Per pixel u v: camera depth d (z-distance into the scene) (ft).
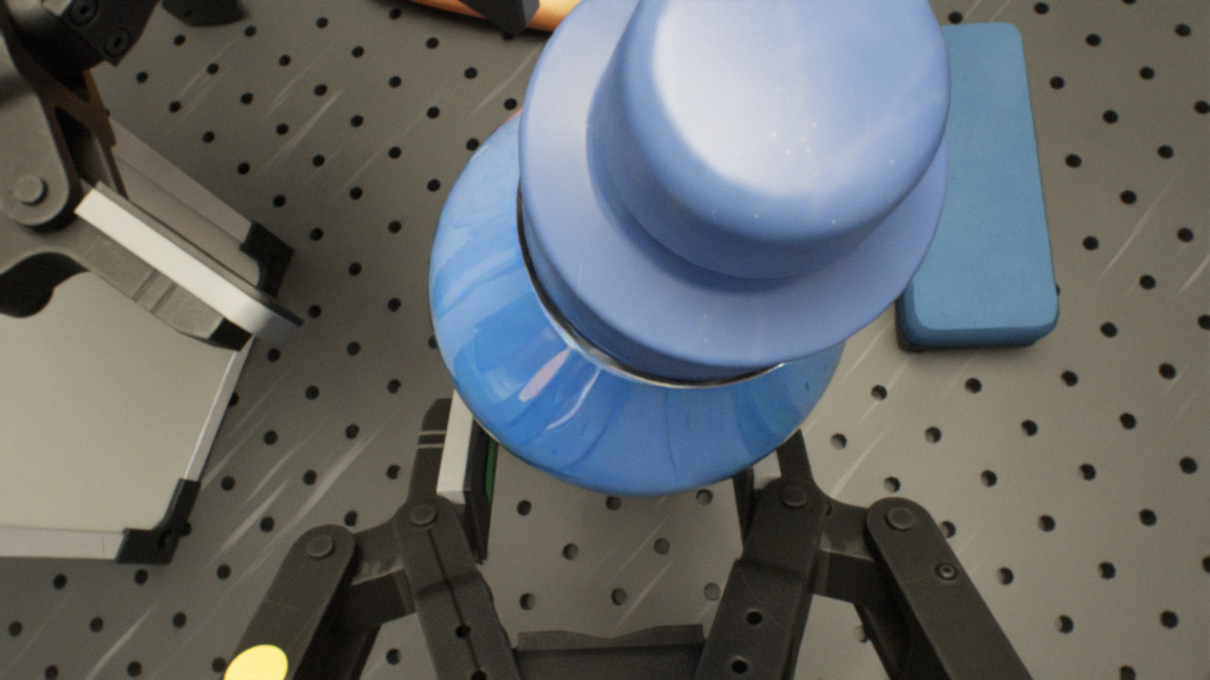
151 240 0.516
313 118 1.397
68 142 0.587
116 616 1.237
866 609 0.573
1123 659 1.079
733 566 0.508
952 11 1.316
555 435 0.409
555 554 1.188
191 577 1.238
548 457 0.427
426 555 0.547
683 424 0.383
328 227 1.347
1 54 0.516
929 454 1.164
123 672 1.217
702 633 0.503
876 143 0.180
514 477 1.220
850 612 1.128
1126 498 1.123
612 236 0.227
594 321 0.245
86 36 0.573
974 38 1.173
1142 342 1.168
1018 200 1.112
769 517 0.553
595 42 0.233
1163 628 1.082
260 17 1.456
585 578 1.176
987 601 1.112
